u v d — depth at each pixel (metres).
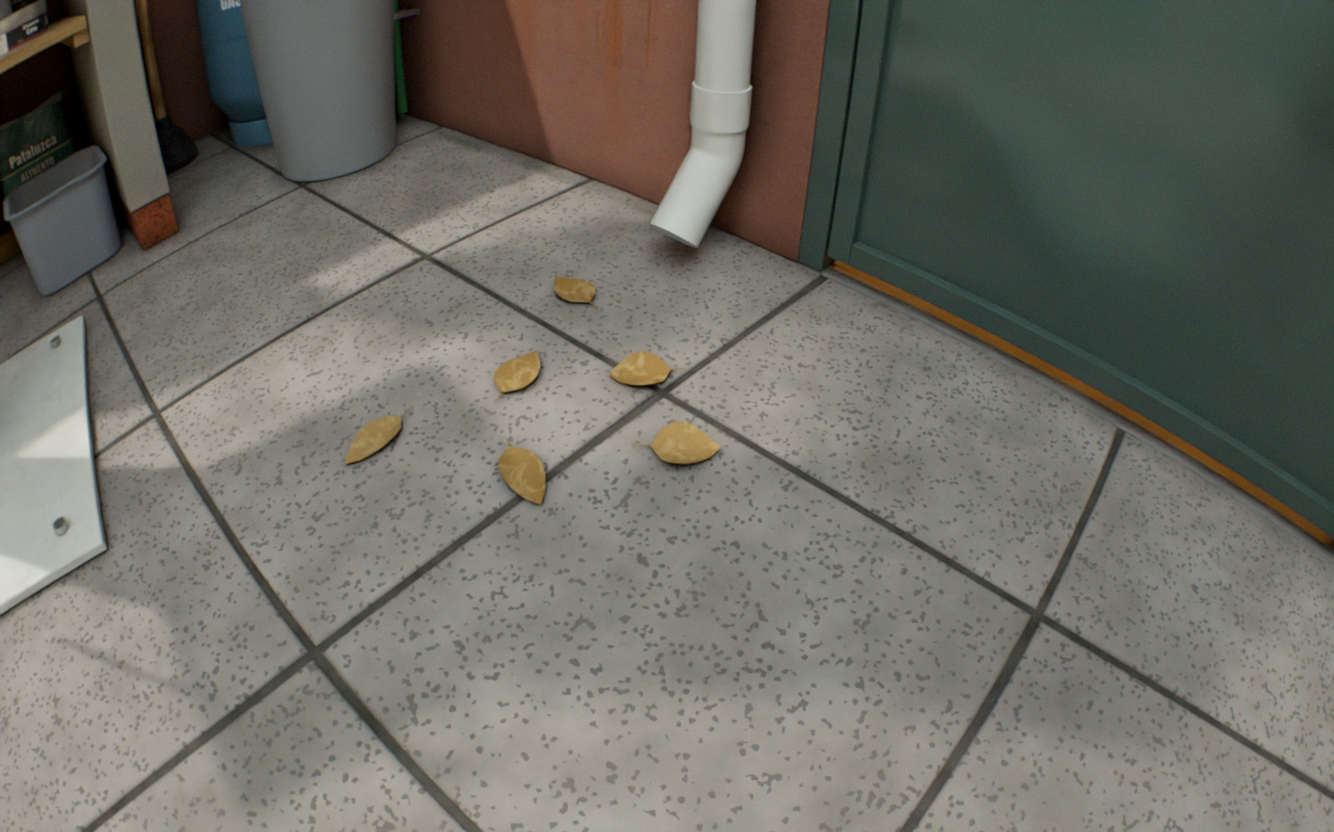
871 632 0.546
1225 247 0.562
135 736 0.421
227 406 0.698
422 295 0.851
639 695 0.502
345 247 0.937
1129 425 0.734
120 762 0.401
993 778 0.453
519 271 0.890
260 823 0.396
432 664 0.508
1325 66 0.389
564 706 0.492
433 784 0.442
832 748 0.475
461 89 1.181
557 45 0.985
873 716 0.493
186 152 1.213
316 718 0.464
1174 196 0.577
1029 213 0.701
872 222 0.842
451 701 0.488
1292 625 0.528
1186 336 0.639
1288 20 0.394
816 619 0.554
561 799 0.441
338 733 0.458
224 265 0.912
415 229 0.970
